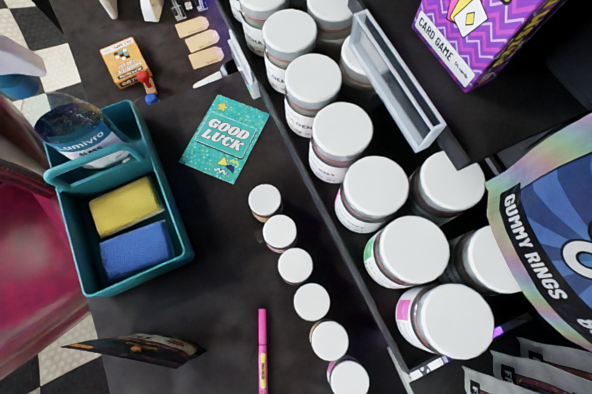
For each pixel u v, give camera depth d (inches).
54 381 58.85
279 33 12.24
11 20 82.74
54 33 82.10
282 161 23.09
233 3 14.90
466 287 9.44
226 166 22.88
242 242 21.35
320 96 11.41
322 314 17.96
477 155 7.23
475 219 12.49
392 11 8.47
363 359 19.23
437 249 9.77
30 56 14.66
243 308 20.12
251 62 15.28
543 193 4.81
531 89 7.73
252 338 19.60
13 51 14.05
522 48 8.08
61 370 59.30
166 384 18.87
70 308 45.88
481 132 7.40
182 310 20.10
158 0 37.90
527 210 5.14
